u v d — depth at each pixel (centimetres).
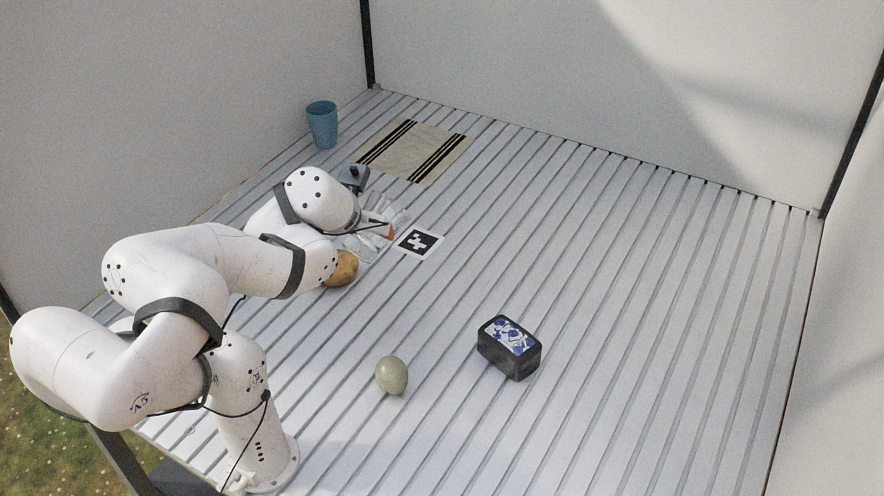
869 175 113.9
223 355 90.0
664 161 174.4
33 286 127.5
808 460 83.6
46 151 120.8
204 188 162.5
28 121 115.4
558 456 112.2
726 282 144.3
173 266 66.8
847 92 139.2
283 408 120.5
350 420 118.5
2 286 119.0
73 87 121.5
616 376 126.0
